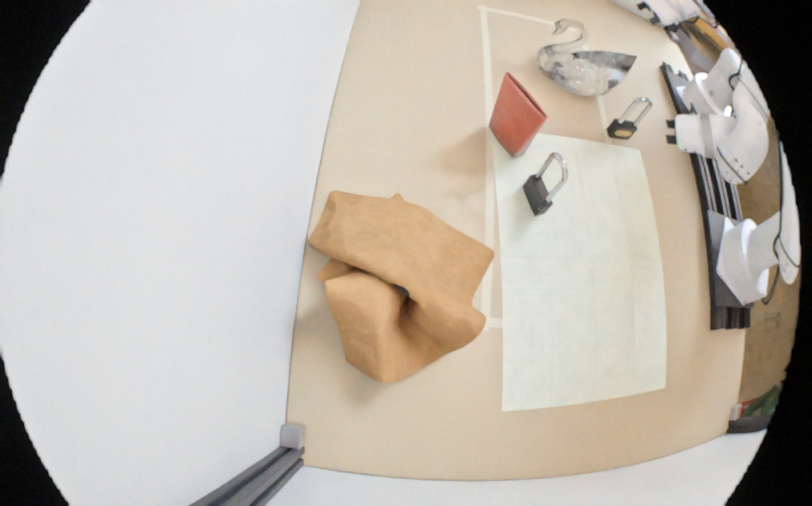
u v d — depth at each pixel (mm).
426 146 584
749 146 299
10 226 67
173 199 207
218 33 209
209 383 271
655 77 641
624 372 505
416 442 490
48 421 85
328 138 588
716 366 498
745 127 289
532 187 530
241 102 278
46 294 99
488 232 553
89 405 125
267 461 382
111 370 149
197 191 236
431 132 589
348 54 629
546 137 589
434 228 536
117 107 132
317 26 434
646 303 528
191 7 163
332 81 576
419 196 565
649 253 546
